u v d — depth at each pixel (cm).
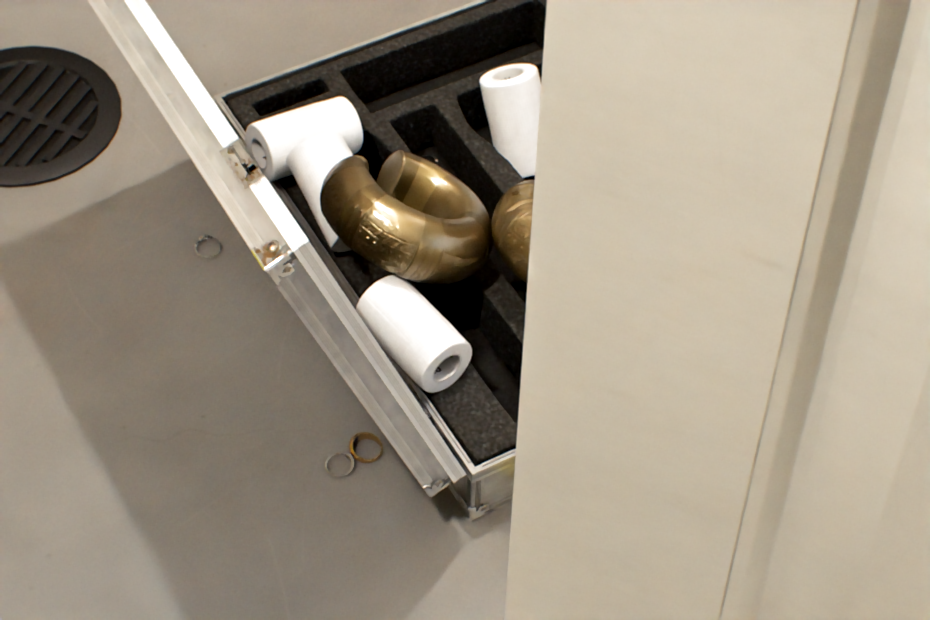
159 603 133.3
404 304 136.6
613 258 78.1
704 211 74.2
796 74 67.6
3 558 135.3
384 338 136.7
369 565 135.4
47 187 156.5
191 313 148.9
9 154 158.1
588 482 89.6
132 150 159.2
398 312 136.3
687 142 72.0
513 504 93.4
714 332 78.8
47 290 150.0
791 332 77.2
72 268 151.4
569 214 77.4
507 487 137.1
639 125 72.4
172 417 142.9
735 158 71.6
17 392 144.0
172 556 135.6
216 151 112.7
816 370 79.6
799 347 77.8
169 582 134.3
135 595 133.6
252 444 141.5
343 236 137.4
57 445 141.2
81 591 133.8
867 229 73.1
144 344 147.0
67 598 133.4
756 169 71.5
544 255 79.7
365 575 134.9
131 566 135.0
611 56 70.5
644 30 69.0
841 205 71.9
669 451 85.5
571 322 82.0
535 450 89.6
